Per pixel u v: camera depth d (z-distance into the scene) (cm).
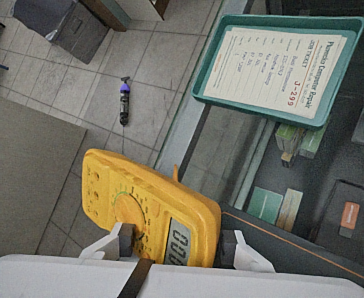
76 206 167.4
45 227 174.7
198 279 11.6
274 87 30.2
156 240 16.6
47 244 172.2
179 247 16.0
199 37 151.3
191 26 156.2
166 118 149.0
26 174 150.1
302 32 30.5
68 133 166.0
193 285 11.2
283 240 26.4
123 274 11.6
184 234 15.5
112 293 10.6
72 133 168.7
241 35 33.9
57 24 166.2
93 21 181.0
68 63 209.5
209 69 35.5
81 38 180.4
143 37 174.1
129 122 162.0
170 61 157.7
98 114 177.6
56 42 170.6
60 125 158.9
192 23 156.4
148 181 17.2
